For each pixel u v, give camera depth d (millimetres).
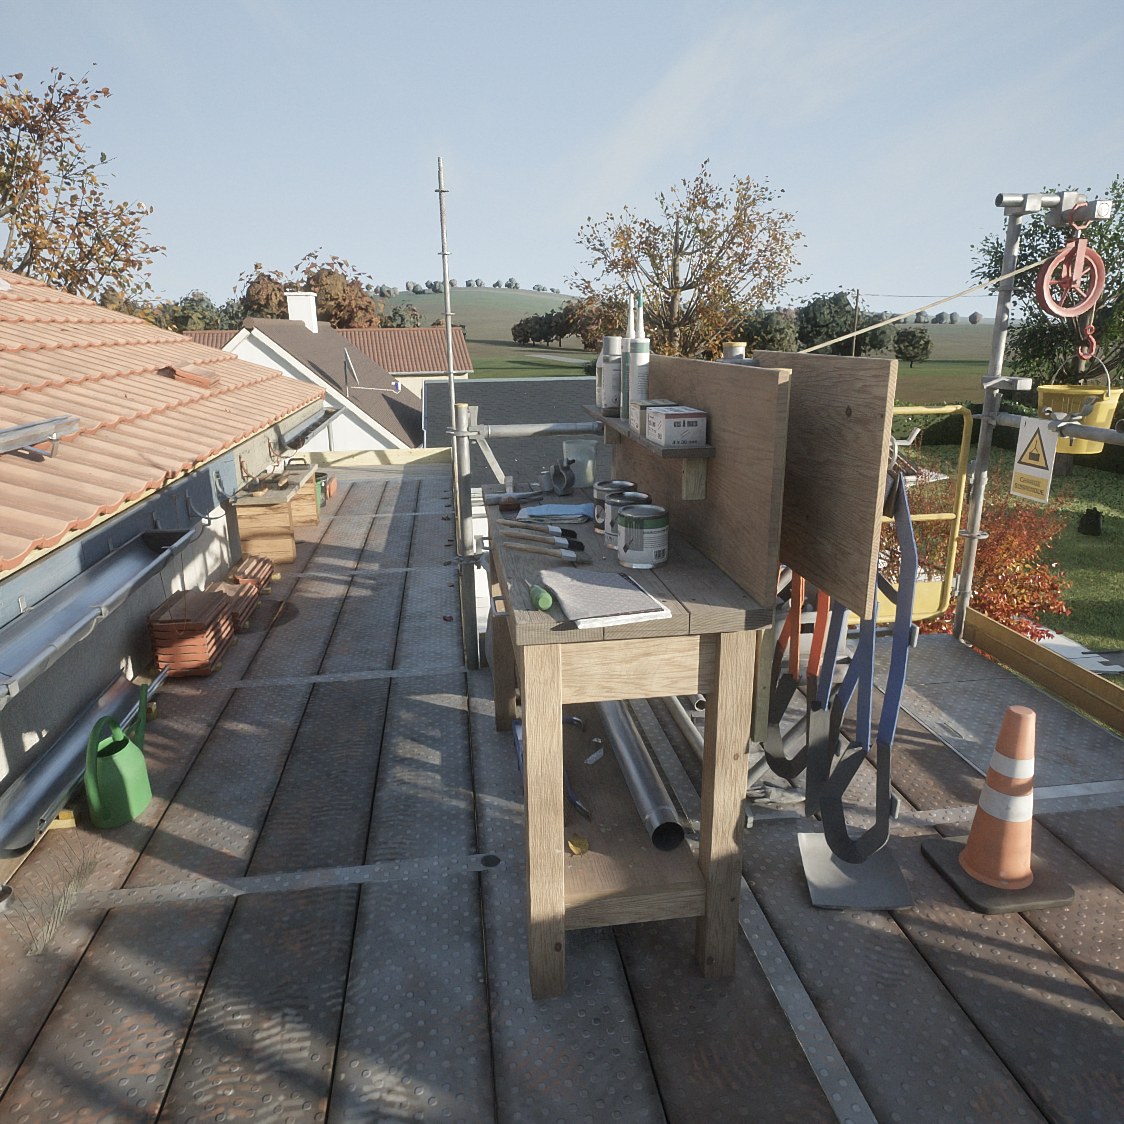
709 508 1721
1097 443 3098
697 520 1810
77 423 2724
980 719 2806
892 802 1471
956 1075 1482
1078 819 2236
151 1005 1660
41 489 2299
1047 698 2955
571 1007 1641
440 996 1672
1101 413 3047
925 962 1746
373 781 2472
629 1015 1620
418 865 2081
